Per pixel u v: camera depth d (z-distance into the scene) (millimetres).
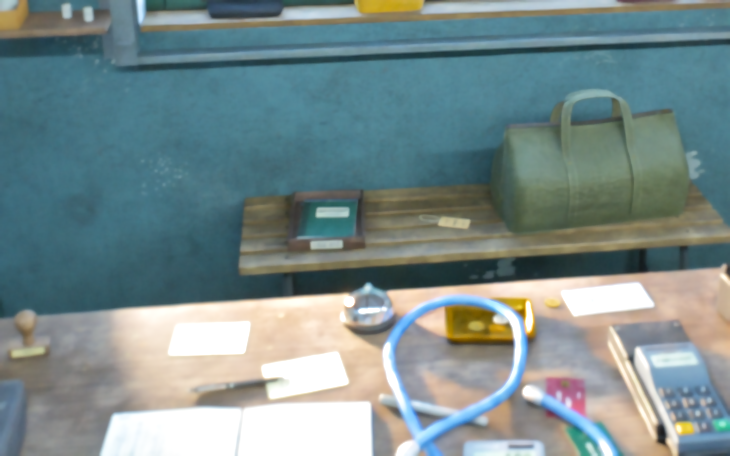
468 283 3251
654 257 3303
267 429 1399
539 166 2820
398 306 1691
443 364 1549
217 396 1482
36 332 1627
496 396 1449
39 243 3041
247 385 1498
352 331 1620
